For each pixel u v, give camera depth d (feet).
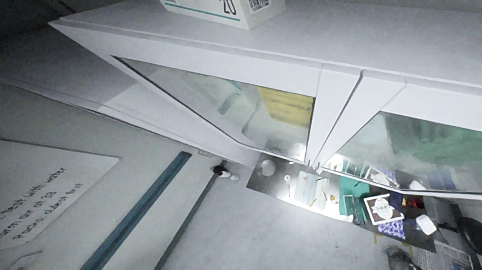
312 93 0.565
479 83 0.397
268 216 5.568
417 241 3.002
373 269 4.689
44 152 2.109
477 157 0.670
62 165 2.293
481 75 0.421
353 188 3.632
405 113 0.512
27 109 1.926
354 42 0.553
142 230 3.817
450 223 5.478
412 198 3.370
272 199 5.936
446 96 0.398
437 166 0.902
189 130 1.756
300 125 0.949
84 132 2.453
